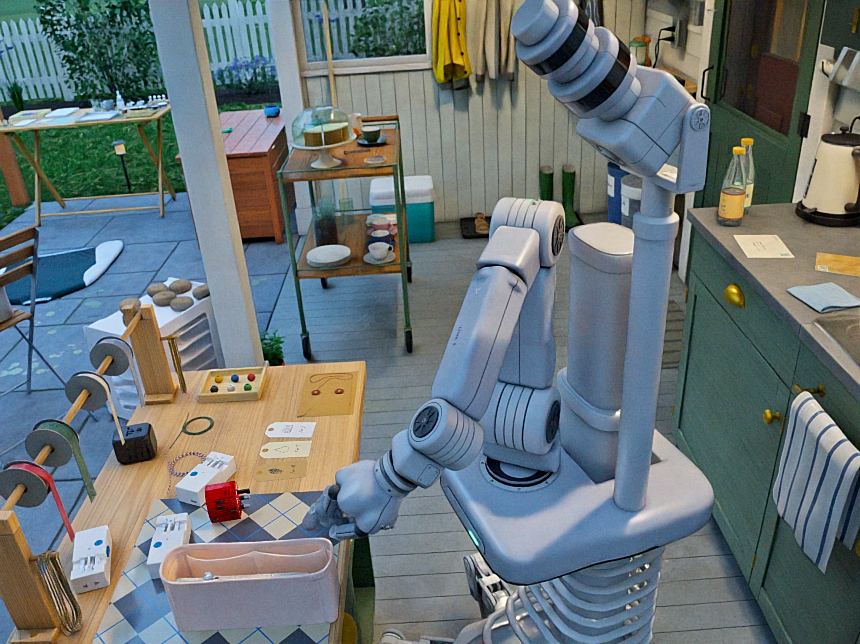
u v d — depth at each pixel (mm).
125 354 1320
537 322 1112
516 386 1185
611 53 776
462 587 2066
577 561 1115
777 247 1820
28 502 1027
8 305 2733
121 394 2914
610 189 3991
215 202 2468
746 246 1836
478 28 4018
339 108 4295
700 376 2171
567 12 751
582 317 1165
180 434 1441
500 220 1061
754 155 2781
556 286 3736
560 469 1244
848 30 1988
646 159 840
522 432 1156
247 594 987
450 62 4012
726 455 2003
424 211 4260
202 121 2340
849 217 1914
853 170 1866
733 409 1938
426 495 2415
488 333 942
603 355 1146
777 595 1727
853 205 1860
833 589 1467
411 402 2896
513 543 1105
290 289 3891
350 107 4294
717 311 1992
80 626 1033
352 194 4542
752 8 2749
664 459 1252
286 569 1046
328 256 3156
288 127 4280
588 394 1204
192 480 1262
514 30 771
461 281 3853
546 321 1123
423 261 4114
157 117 4683
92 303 3886
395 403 2897
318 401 1512
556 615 1418
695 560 2098
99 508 1261
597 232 1139
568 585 1438
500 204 1074
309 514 1021
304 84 4226
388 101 4282
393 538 2251
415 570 2132
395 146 3092
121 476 1335
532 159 4462
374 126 3263
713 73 3117
